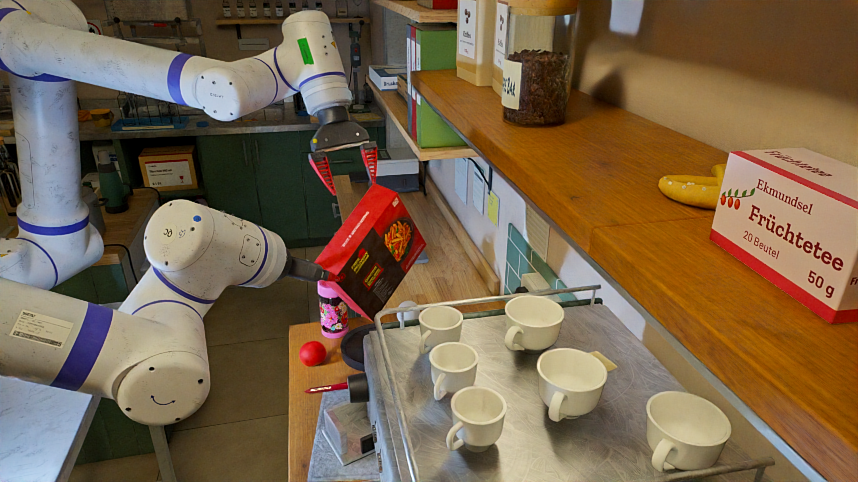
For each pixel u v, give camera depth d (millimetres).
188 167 3704
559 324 785
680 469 611
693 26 794
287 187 3795
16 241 1490
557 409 649
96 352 643
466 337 851
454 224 2130
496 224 1690
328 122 1180
